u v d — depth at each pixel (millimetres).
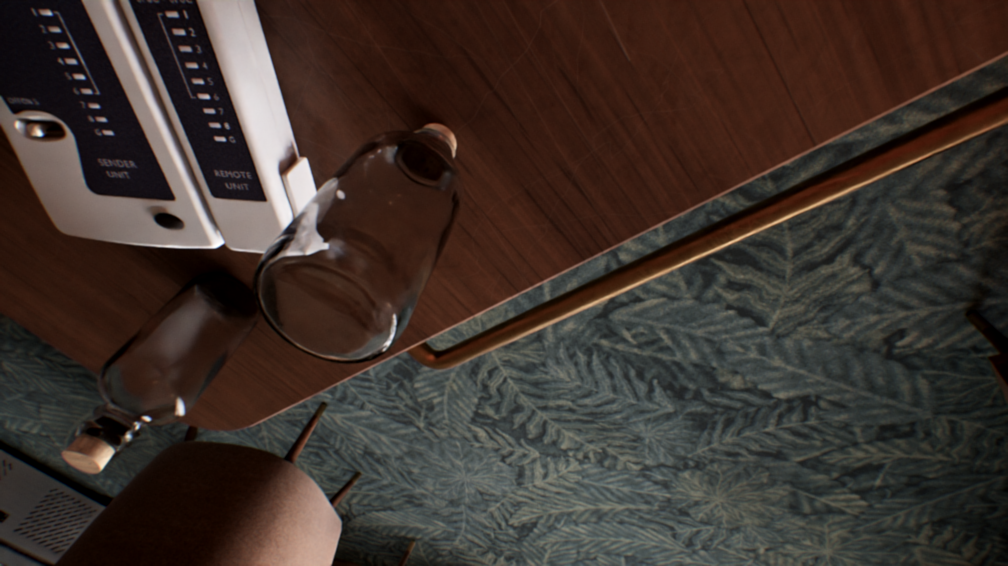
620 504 2007
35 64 184
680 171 198
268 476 1686
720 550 2084
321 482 2322
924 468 1589
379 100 202
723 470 1767
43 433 2512
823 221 1161
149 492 1610
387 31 185
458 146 208
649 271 289
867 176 236
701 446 1710
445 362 366
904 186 1083
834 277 1242
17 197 269
